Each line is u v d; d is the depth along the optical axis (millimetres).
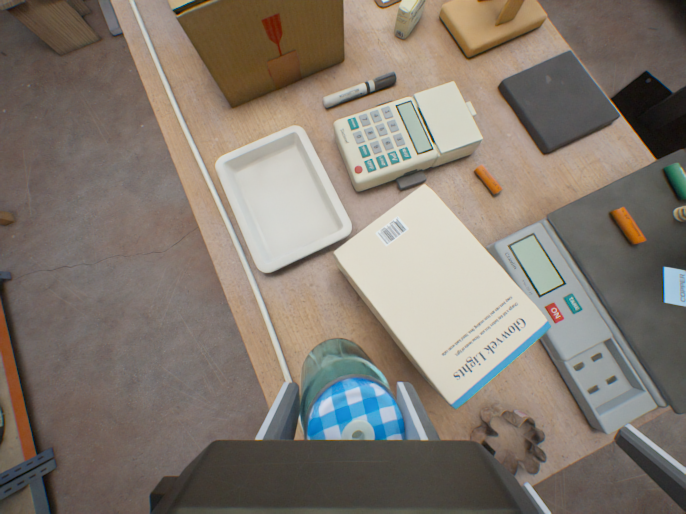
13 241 1307
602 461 1088
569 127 403
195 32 316
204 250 1281
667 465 149
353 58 452
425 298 252
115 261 1280
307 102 438
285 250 390
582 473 1082
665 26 1461
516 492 76
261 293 382
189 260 1274
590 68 1422
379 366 361
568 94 413
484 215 397
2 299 1256
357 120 385
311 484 73
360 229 397
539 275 349
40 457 1083
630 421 320
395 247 261
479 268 256
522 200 400
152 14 476
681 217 340
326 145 423
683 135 1328
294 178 411
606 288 333
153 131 1404
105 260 1282
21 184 1362
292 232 395
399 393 144
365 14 468
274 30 354
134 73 1471
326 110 434
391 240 263
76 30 1432
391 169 372
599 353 346
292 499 69
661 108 1253
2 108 1445
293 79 437
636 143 414
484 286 253
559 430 343
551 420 346
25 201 1345
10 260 1289
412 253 260
